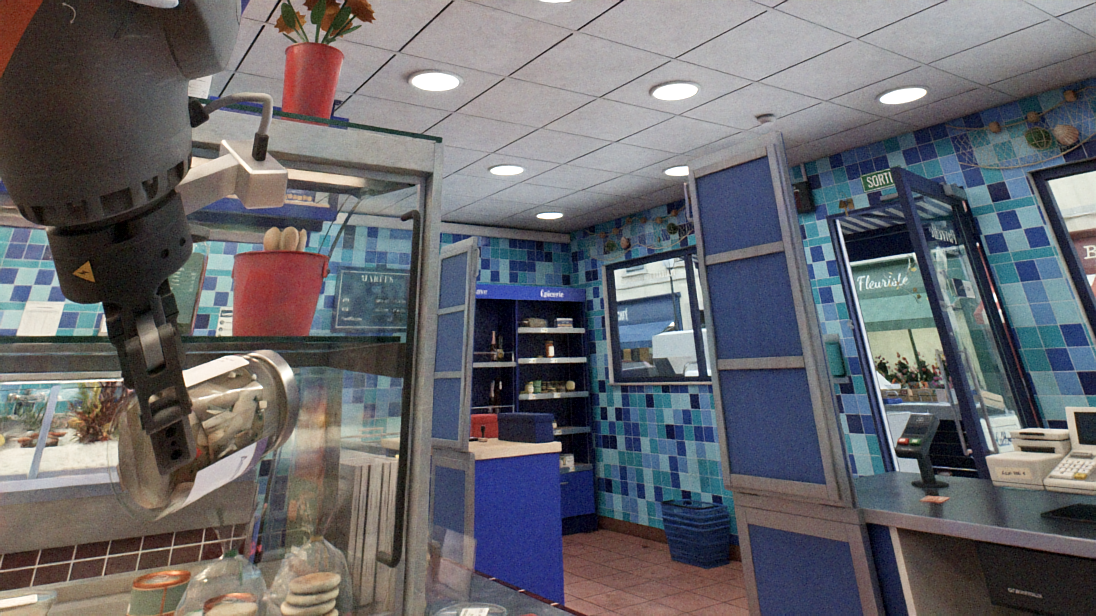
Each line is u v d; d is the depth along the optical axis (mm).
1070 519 1444
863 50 3249
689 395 5368
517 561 3085
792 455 1758
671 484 5300
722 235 2154
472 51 3131
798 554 1716
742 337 1986
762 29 3016
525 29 2947
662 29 2986
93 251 394
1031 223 3721
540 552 3156
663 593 4055
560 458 5885
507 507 3160
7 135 364
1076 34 3158
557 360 6176
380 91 3534
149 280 410
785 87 3650
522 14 2823
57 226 408
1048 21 3027
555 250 7066
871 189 4529
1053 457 1524
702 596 3980
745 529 1850
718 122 4138
